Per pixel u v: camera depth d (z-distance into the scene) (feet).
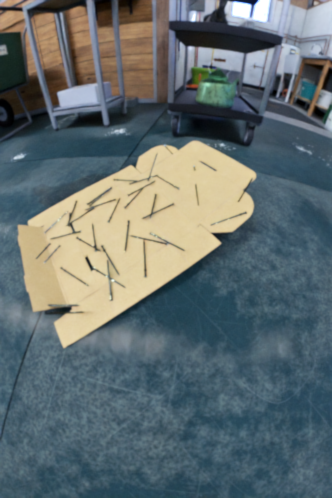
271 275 1.262
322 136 3.941
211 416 0.761
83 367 0.898
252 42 1.484
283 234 1.504
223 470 0.578
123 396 0.822
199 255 1.233
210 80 2.133
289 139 3.176
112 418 0.748
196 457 0.632
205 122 3.325
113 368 0.908
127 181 1.742
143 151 2.372
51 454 0.583
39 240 1.348
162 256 1.253
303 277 1.248
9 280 1.196
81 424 0.711
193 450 0.655
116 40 2.231
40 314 1.072
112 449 0.647
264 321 1.065
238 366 0.915
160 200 1.550
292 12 5.324
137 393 0.835
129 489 0.517
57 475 0.514
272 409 0.754
